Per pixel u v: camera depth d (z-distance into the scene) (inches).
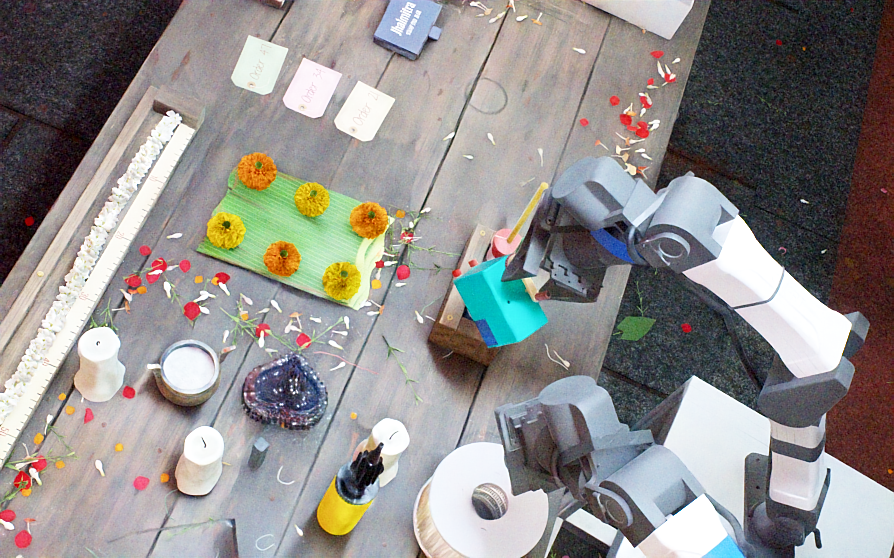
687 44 75.61
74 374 55.88
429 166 66.35
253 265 60.53
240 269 60.50
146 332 57.70
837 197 110.41
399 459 57.90
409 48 68.96
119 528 53.11
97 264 58.17
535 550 57.44
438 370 60.64
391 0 70.32
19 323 55.47
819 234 107.84
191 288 59.36
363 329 60.64
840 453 97.66
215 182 62.51
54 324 55.65
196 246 60.51
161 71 64.92
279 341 59.21
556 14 74.05
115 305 57.98
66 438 54.38
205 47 66.37
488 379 61.09
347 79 67.73
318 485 56.29
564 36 73.36
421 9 70.56
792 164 110.94
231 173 62.93
